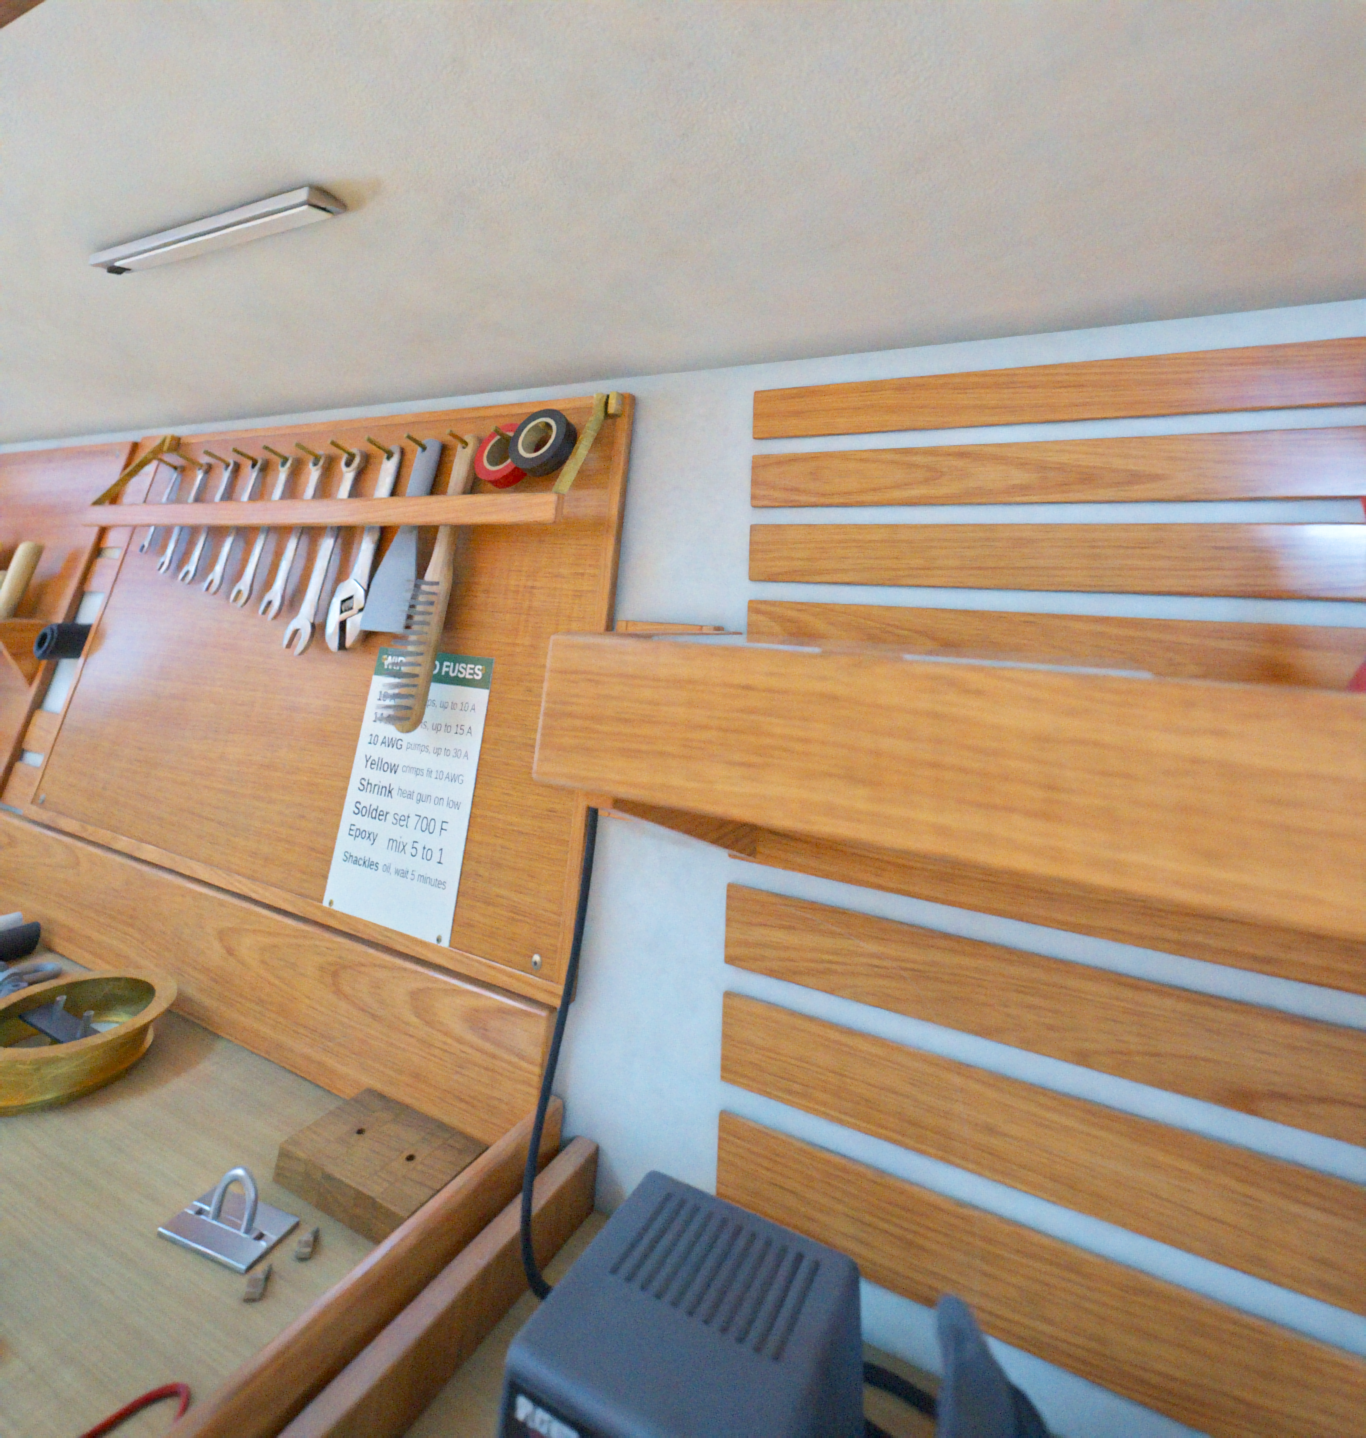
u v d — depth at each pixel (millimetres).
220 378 844
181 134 476
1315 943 357
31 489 1118
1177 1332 329
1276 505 437
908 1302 375
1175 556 444
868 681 290
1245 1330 321
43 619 961
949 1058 403
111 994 611
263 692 731
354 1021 551
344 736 664
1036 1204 369
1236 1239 332
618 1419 263
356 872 601
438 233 533
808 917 455
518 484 689
